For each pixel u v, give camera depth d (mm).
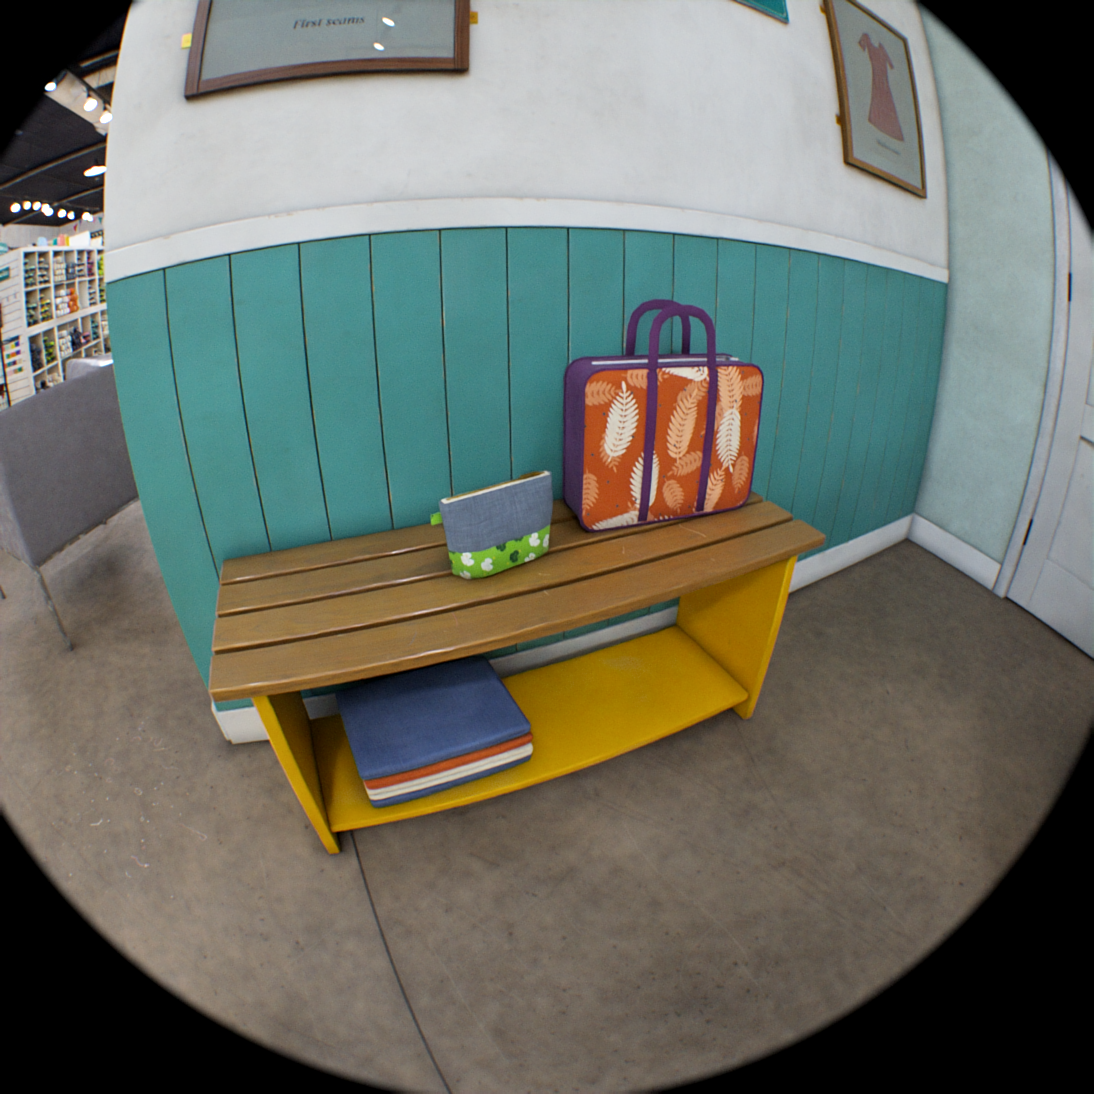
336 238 774
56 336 3782
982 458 1408
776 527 957
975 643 1181
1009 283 1154
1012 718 887
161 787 857
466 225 836
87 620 1333
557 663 1200
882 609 1401
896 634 1289
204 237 684
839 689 1139
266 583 812
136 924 530
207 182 661
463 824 889
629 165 904
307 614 746
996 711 929
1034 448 1190
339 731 997
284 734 678
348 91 687
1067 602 1071
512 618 748
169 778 885
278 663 647
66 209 10489
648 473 935
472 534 811
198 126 614
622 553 896
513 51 747
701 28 826
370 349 860
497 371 955
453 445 975
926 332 1412
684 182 954
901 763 889
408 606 772
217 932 583
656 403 888
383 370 881
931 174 1216
